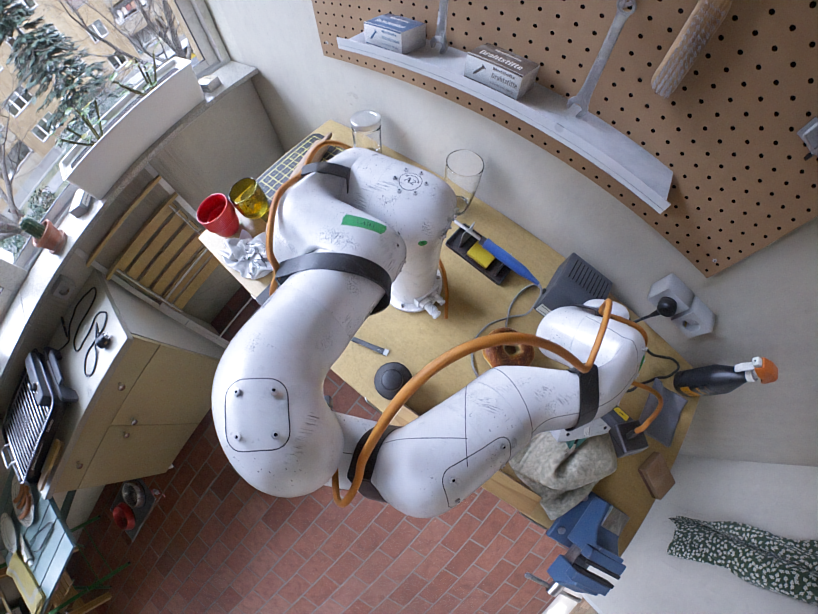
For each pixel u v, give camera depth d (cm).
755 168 20.4
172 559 105.1
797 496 35.9
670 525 74.7
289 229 27.5
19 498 47.0
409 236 34.2
